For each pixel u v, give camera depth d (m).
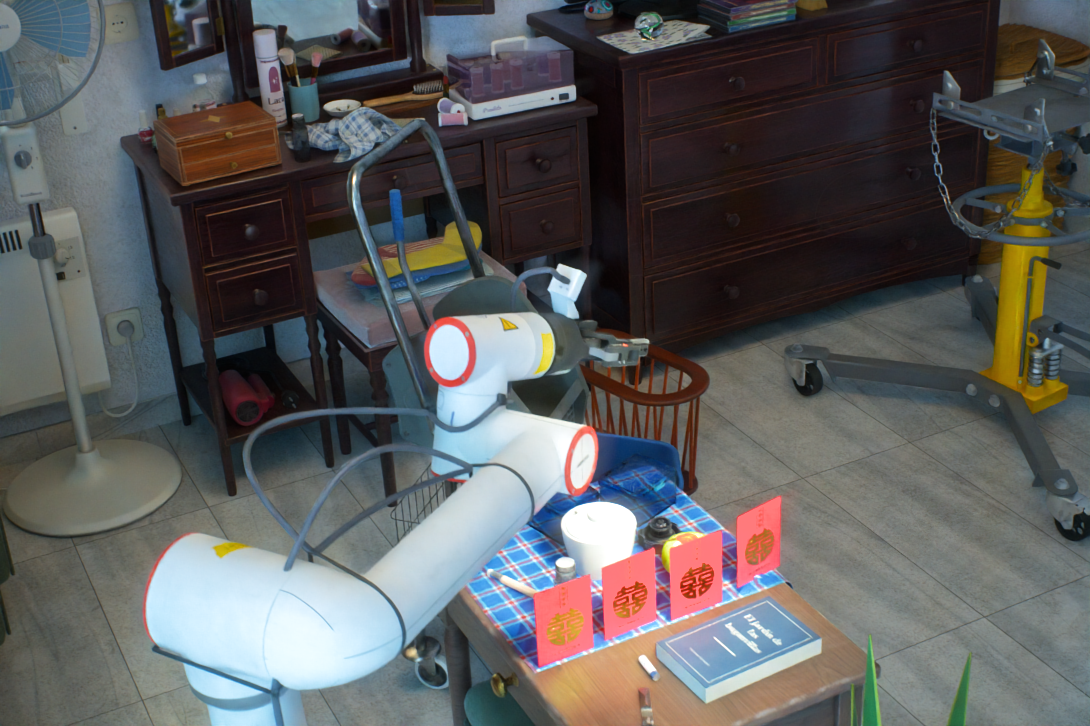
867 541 3.285
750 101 3.773
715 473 3.558
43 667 3.048
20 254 3.504
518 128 3.518
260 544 3.395
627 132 3.643
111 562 3.362
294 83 3.544
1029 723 2.759
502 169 3.562
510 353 1.780
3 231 3.482
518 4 3.916
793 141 3.867
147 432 3.867
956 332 4.122
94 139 3.560
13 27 3.037
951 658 2.929
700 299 3.924
